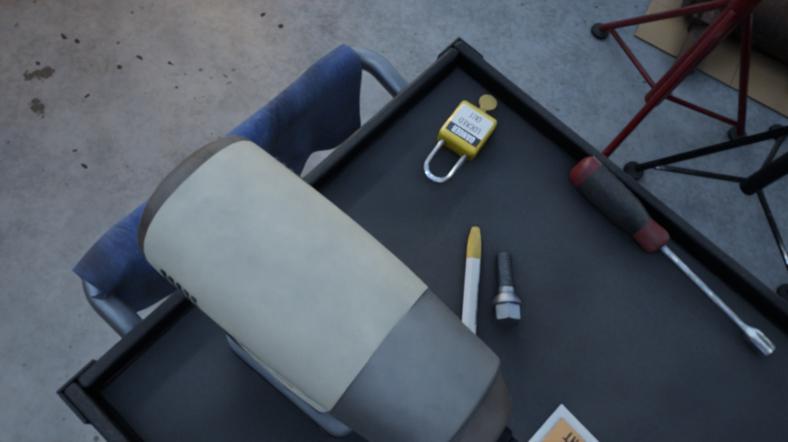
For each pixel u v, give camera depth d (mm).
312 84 542
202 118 1472
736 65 1731
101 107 1451
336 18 1634
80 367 1224
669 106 1652
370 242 239
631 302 500
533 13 1722
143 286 504
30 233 1316
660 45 1725
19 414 1178
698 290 512
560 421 452
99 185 1376
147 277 486
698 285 499
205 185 229
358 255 229
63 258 1304
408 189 516
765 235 1532
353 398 220
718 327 501
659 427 464
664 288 509
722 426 470
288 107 532
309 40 1596
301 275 220
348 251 228
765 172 1415
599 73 1667
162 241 228
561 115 1599
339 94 580
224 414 431
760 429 472
